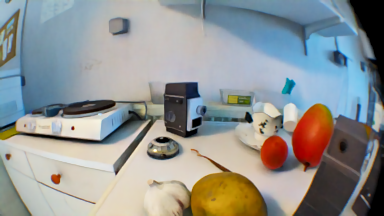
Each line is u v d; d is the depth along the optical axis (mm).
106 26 581
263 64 482
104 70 652
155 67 600
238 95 460
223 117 500
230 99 474
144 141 388
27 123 442
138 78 630
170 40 549
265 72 490
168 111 416
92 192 341
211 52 528
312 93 432
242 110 473
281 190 166
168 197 147
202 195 130
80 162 310
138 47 587
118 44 599
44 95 786
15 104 615
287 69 450
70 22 605
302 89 449
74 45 643
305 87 440
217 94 575
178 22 516
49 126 405
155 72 606
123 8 537
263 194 172
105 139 407
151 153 310
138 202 195
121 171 267
